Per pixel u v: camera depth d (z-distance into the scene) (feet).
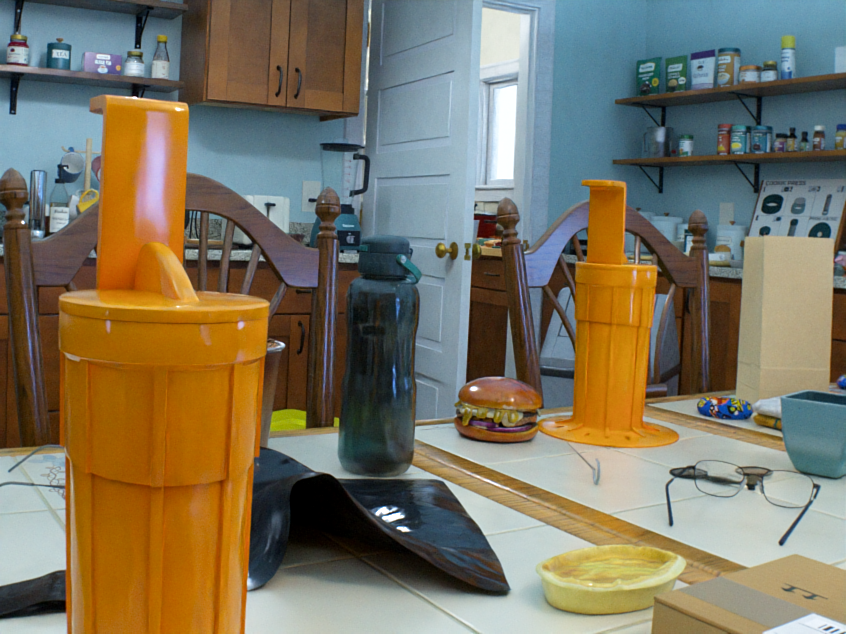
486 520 2.835
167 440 1.458
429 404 10.865
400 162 11.800
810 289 4.713
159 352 1.440
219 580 1.522
